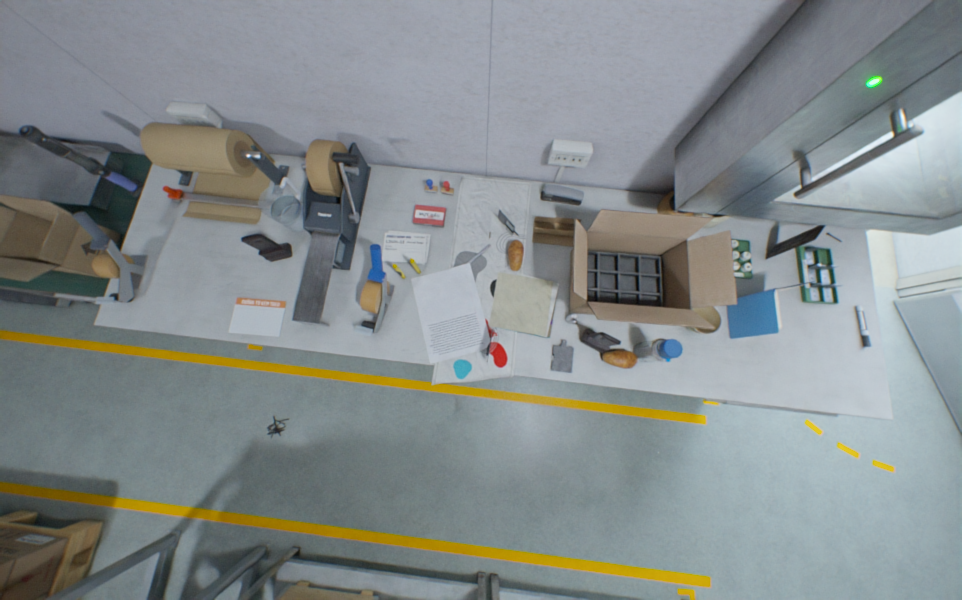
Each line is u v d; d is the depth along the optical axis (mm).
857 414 1021
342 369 1837
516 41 710
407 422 1778
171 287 1112
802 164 695
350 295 1105
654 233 944
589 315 1088
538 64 756
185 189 1189
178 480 1720
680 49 686
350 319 1088
